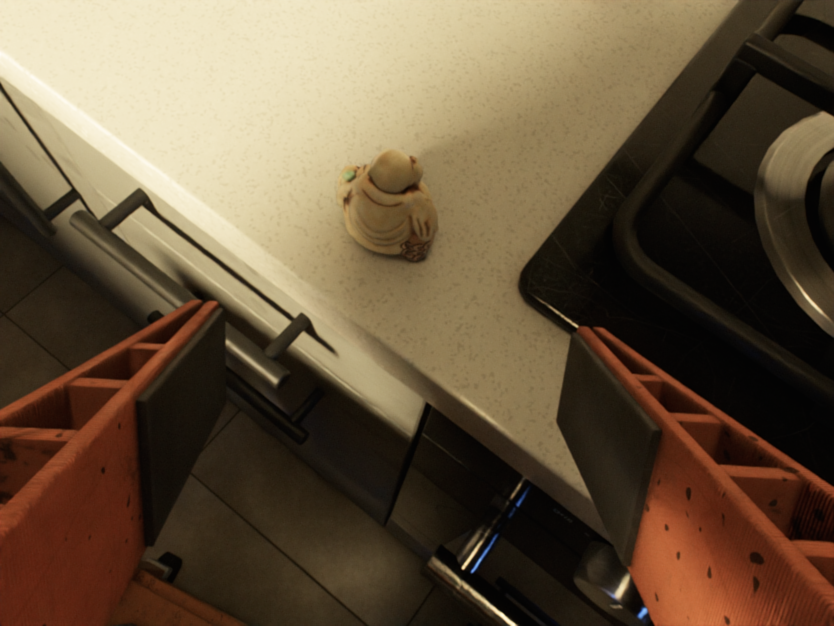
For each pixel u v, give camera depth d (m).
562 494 0.247
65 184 0.529
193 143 0.277
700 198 0.281
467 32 0.316
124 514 0.064
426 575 0.397
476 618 0.391
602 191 0.278
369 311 0.253
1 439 0.054
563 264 0.262
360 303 0.254
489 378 0.246
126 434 0.063
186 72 0.292
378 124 0.290
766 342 0.237
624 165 0.285
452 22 0.318
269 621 1.011
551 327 0.257
